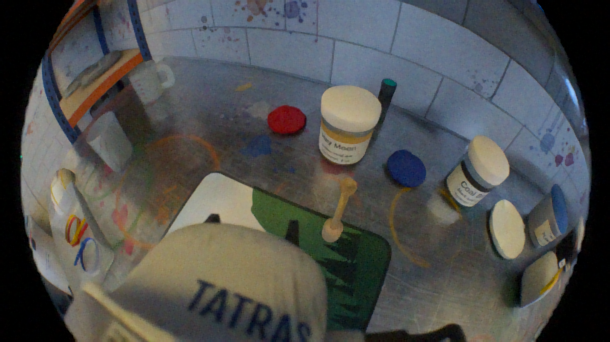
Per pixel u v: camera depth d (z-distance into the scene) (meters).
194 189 0.263
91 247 0.193
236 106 0.367
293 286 0.053
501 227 0.216
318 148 0.311
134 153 0.303
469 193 0.225
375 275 0.206
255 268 0.053
